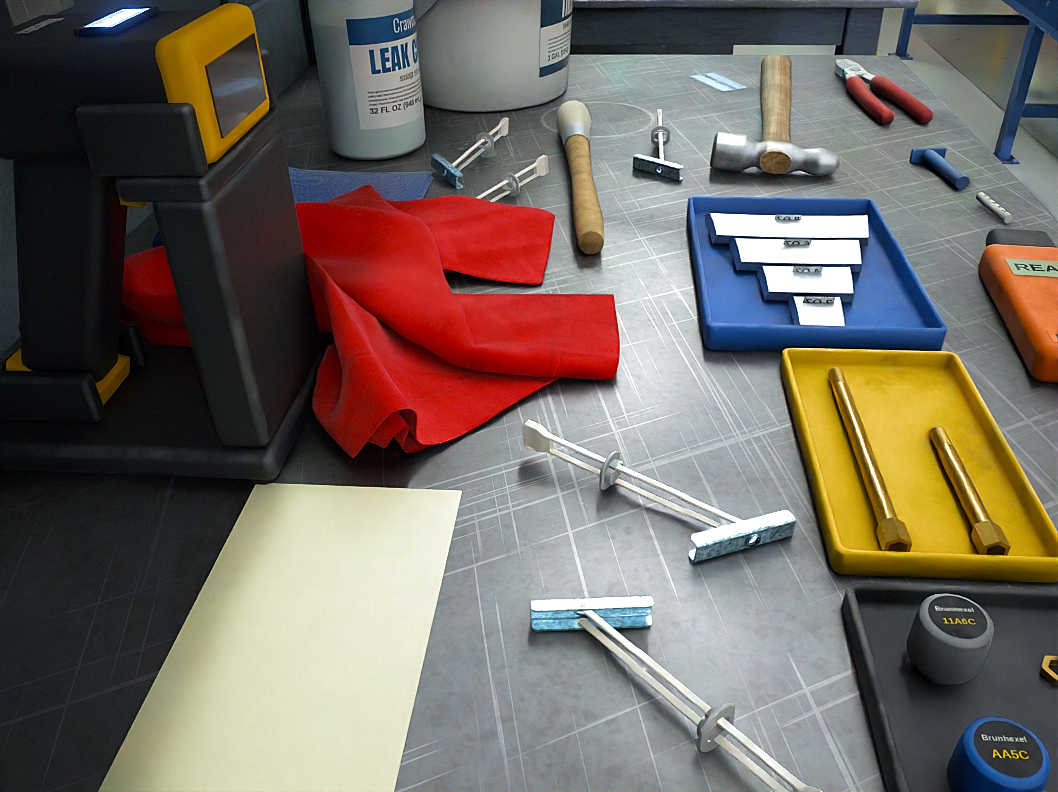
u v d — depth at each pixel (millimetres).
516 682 329
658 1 1233
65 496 422
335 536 394
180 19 356
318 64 755
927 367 487
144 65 326
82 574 379
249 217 381
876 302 551
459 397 475
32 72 330
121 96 333
